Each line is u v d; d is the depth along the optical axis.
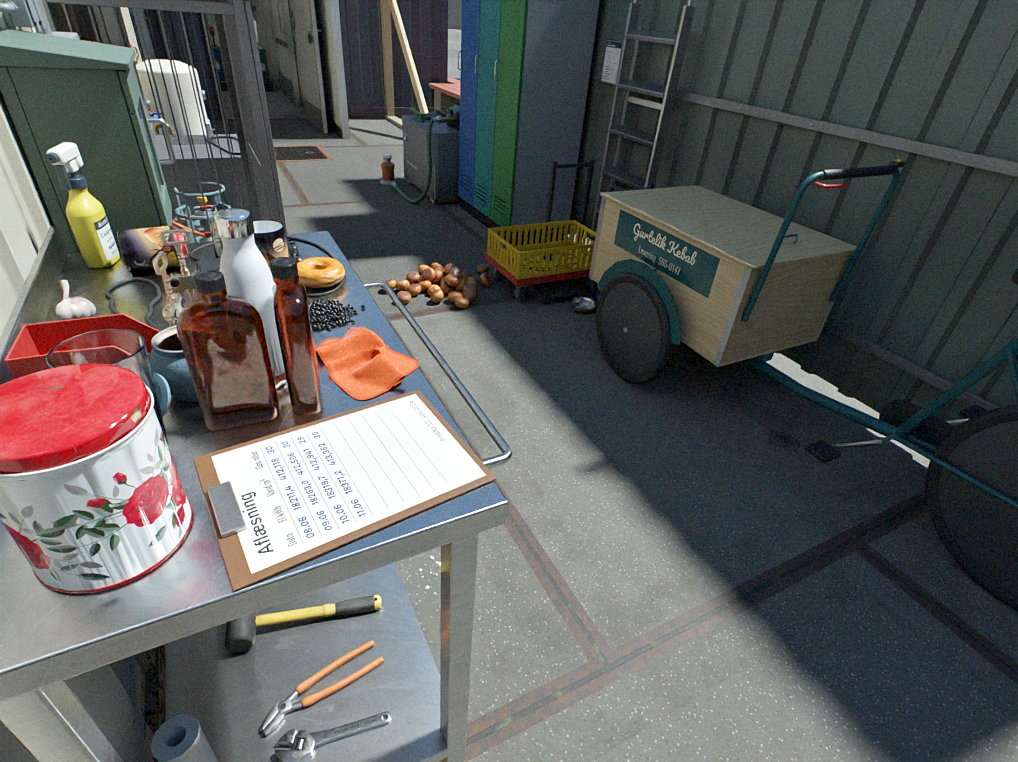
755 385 2.565
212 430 0.728
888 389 2.287
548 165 3.649
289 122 6.889
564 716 1.291
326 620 1.214
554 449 2.082
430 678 1.126
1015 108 1.755
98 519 0.487
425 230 3.982
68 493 0.461
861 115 2.140
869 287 2.270
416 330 1.023
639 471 2.015
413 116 4.733
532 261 2.950
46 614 0.504
